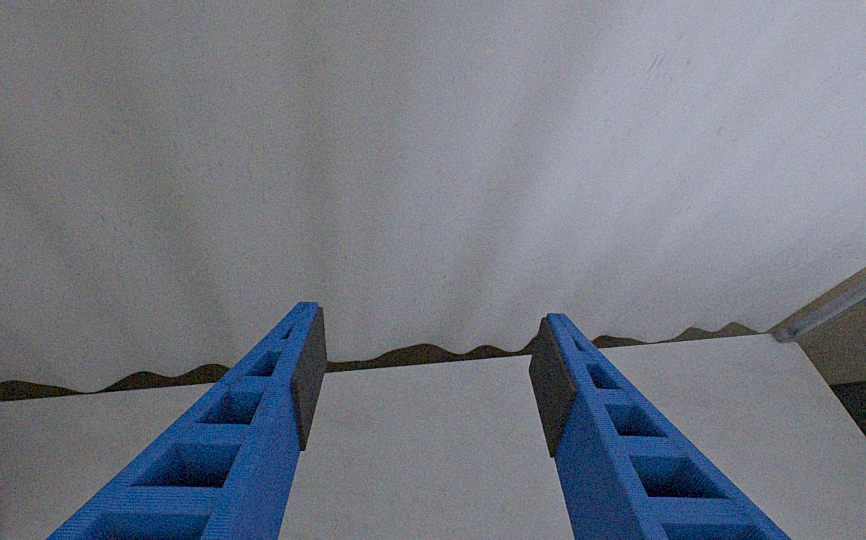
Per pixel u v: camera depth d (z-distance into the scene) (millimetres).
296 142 300
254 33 240
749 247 490
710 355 666
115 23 209
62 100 247
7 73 227
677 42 281
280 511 71
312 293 443
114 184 298
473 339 565
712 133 360
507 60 281
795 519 536
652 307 591
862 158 393
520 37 270
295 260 400
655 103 314
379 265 408
